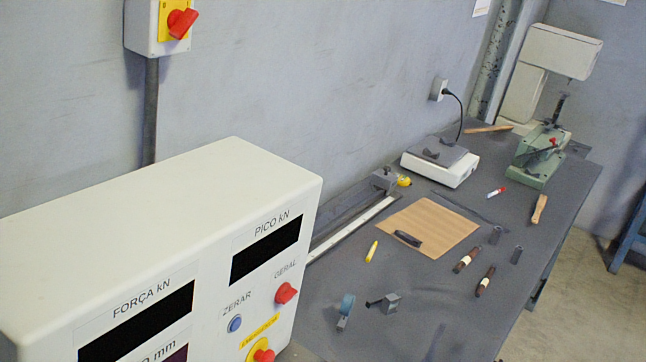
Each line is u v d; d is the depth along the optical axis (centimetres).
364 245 175.9
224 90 131.7
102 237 76.8
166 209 85.6
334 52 167.0
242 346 103.7
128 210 83.5
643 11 350.2
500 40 293.5
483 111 309.5
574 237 396.7
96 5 94.9
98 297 67.0
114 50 101.5
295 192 97.8
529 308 311.8
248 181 97.6
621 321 319.9
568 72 307.2
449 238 188.4
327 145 187.5
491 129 280.9
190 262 79.0
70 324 64.0
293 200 97.5
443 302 158.3
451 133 275.4
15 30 85.1
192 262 79.4
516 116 330.3
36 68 90.4
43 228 76.2
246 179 98.1
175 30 98.7
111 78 103.4
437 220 197.5
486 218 205.9
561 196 235.0
